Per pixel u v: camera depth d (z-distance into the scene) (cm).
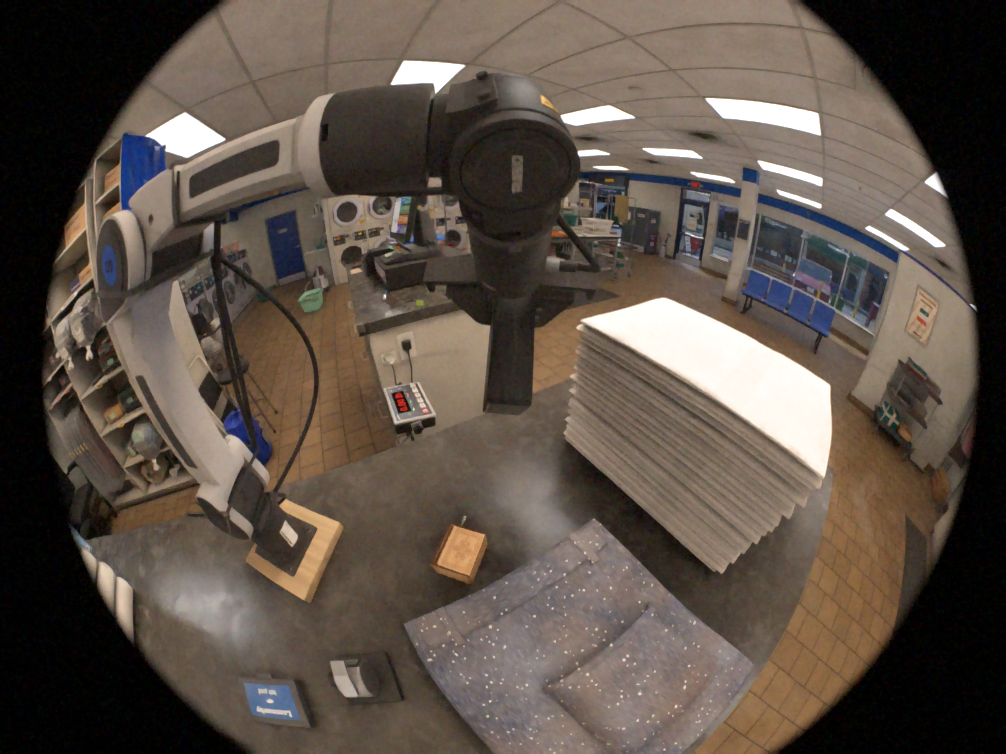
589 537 30.1
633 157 529.5
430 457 46.3
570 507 38.3
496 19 83.0
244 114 102.3
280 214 531.7
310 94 129.5
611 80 164.0
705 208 654.0
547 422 53.8
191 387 14.5
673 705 9.3
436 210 587.9
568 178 10.9
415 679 16.9
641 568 25.8
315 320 379.3
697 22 46.3
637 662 14.4
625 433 36.7
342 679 12.0
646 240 814.2
